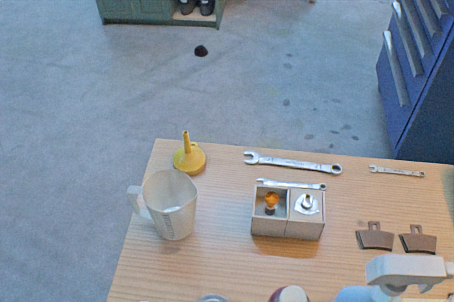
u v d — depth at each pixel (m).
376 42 2.546
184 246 0.721
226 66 2.374
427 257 0.428
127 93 2.225
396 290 0.447
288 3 2.858
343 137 2.003
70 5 2.885
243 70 2.349
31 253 1.589
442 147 1.643
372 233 0.725
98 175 1.854
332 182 0.812
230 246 0.721
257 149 0.870
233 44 2.520
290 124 2.062
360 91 2.230
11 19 2.783
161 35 2.594
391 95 1.833
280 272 0.687
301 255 0.708
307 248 0.717
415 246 0.705
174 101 2.179
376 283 0.444
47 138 2.008
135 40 2.562
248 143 1.979
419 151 1.682
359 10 2.808
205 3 2.509
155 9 2.534
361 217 0.757
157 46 2.514
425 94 1.437
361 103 2.165
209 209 0.772
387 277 0.427
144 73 2.338
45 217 1.703
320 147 1.960
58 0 2.942
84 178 1.843
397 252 0.707
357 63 2.397
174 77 2.311
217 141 1.989
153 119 2.090
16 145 1.978
